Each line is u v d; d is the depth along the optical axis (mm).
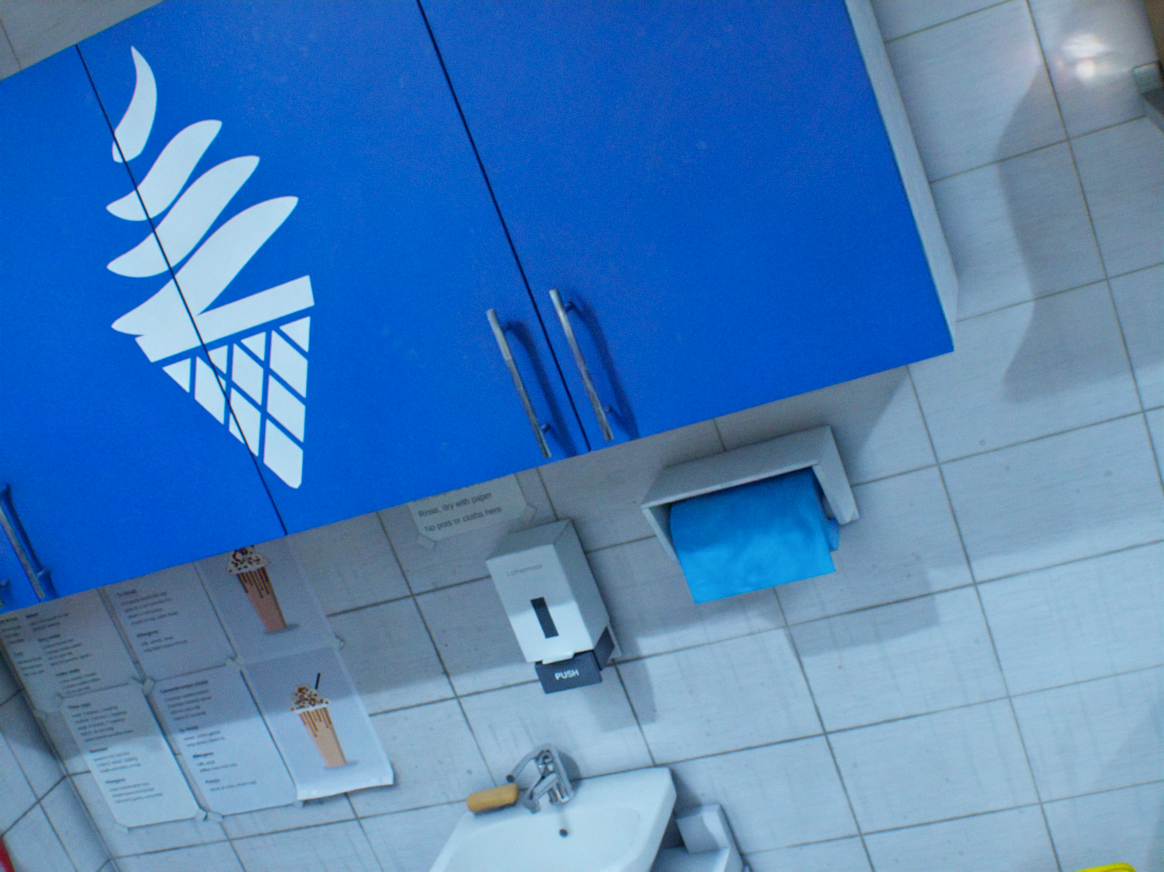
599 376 1726
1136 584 1989
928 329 1601
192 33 1710
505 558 2120
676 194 1624
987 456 1983
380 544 2295
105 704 2568
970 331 1930
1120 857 2142
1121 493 1950
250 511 1927
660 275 1662
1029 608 2043
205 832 2619
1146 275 1842
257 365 1845
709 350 1678
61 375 1934
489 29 1614
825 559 1938
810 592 2125
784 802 2264
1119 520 1964
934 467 2009
